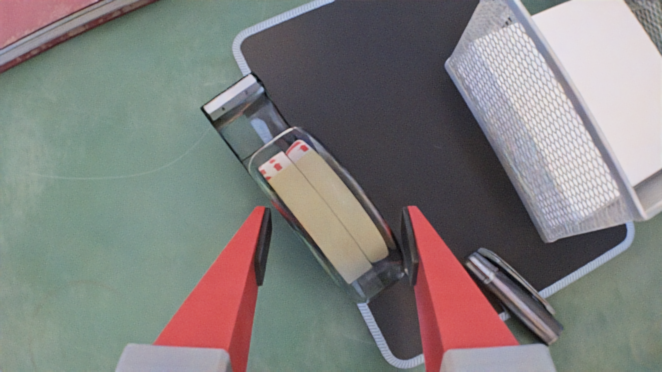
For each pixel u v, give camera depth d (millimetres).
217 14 256
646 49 209
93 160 245
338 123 241
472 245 231
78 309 233
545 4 253
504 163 232
